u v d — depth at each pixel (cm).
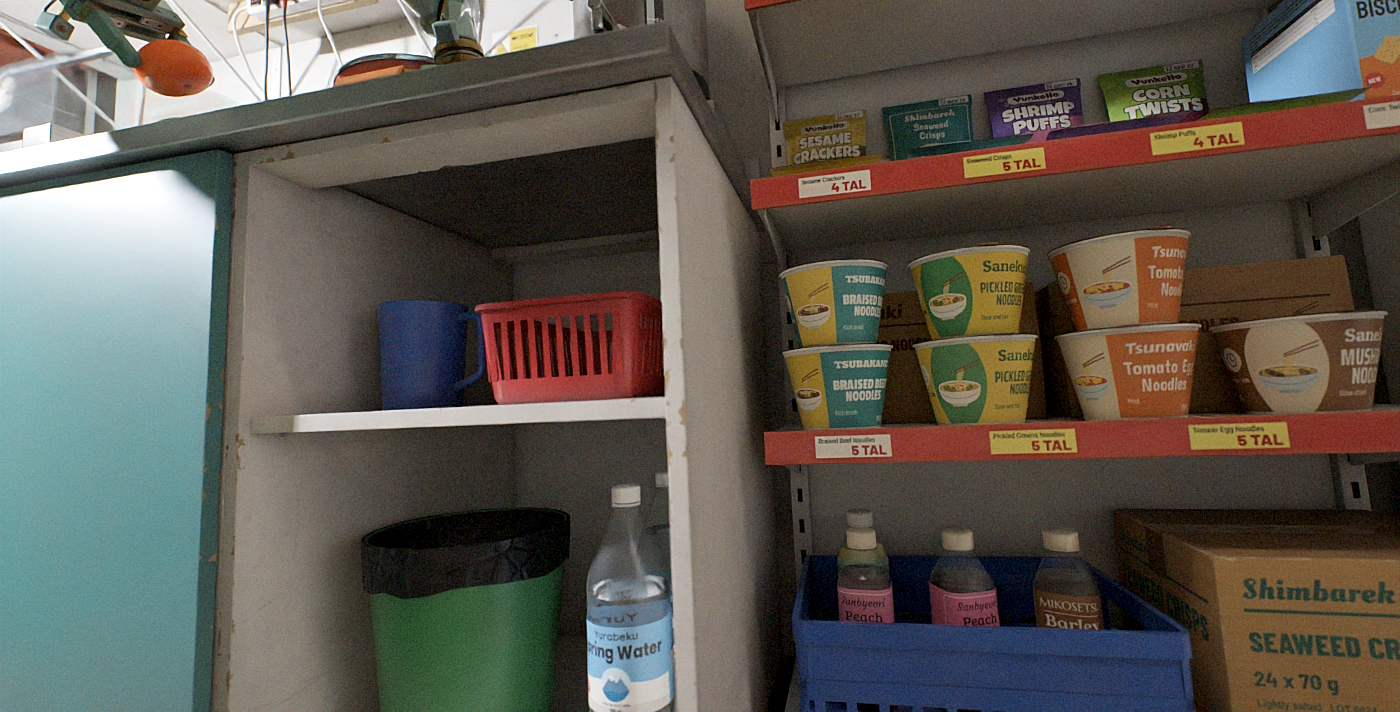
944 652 64.5
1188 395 66.9
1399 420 58.4
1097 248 68.7
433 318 74.3
